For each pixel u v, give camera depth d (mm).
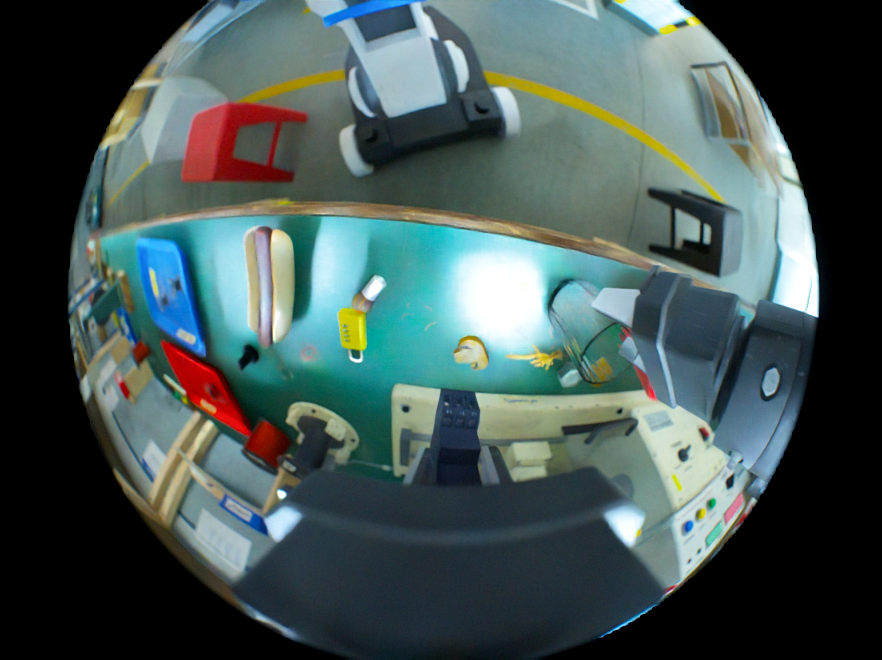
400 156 771
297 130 781
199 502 232
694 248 796
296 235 237
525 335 277
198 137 373
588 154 793
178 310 295
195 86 396
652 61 454
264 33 446
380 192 910
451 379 309
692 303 87
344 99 735
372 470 444
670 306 92
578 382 309
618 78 589
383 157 704
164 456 261
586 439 245
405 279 255
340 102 740
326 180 887
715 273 505
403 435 303
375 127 625
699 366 68
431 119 630
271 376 334
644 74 526
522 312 265
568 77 645
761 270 819
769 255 713
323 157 844
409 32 206
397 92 291
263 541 260
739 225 383
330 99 730
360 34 193
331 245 241
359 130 627
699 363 68
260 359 320
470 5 496
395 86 280
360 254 245
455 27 474
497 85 704
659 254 865
